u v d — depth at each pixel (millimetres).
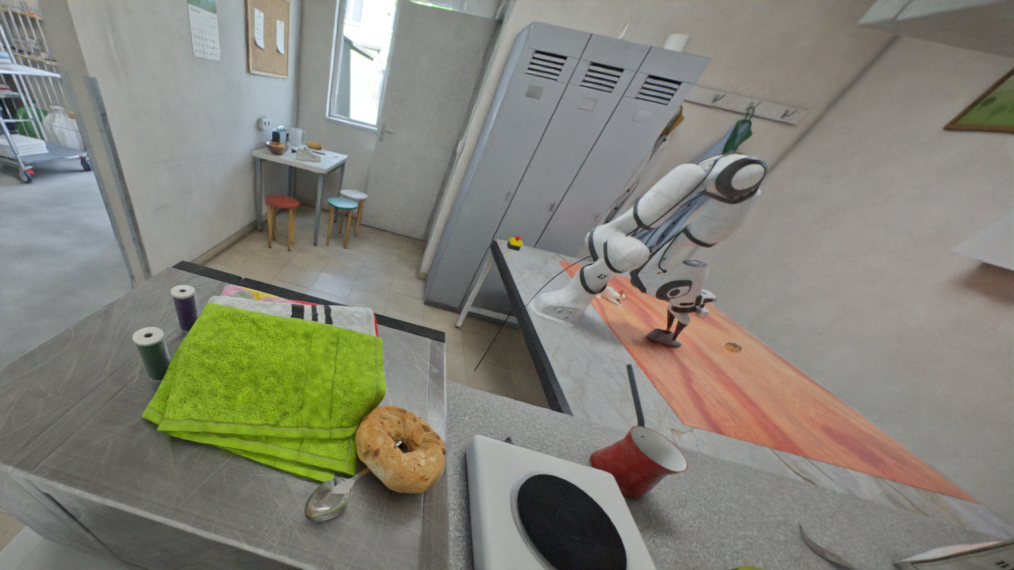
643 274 1243
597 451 617
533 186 2004
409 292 2849
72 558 407
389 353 425
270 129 3078
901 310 1390
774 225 1960
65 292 2029
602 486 506
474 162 2155
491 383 2090
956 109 1396
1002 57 1317
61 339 344
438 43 2815
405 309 2612
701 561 503
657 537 521
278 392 298
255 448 278
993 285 1195
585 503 464
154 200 1937
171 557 312
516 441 623
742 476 659
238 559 257
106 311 390
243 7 2231
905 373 1333
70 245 2454
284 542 235
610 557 410
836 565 540
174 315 406
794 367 1403
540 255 1977
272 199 2794
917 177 1451
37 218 2680
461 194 2333
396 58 2948
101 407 291
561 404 944
